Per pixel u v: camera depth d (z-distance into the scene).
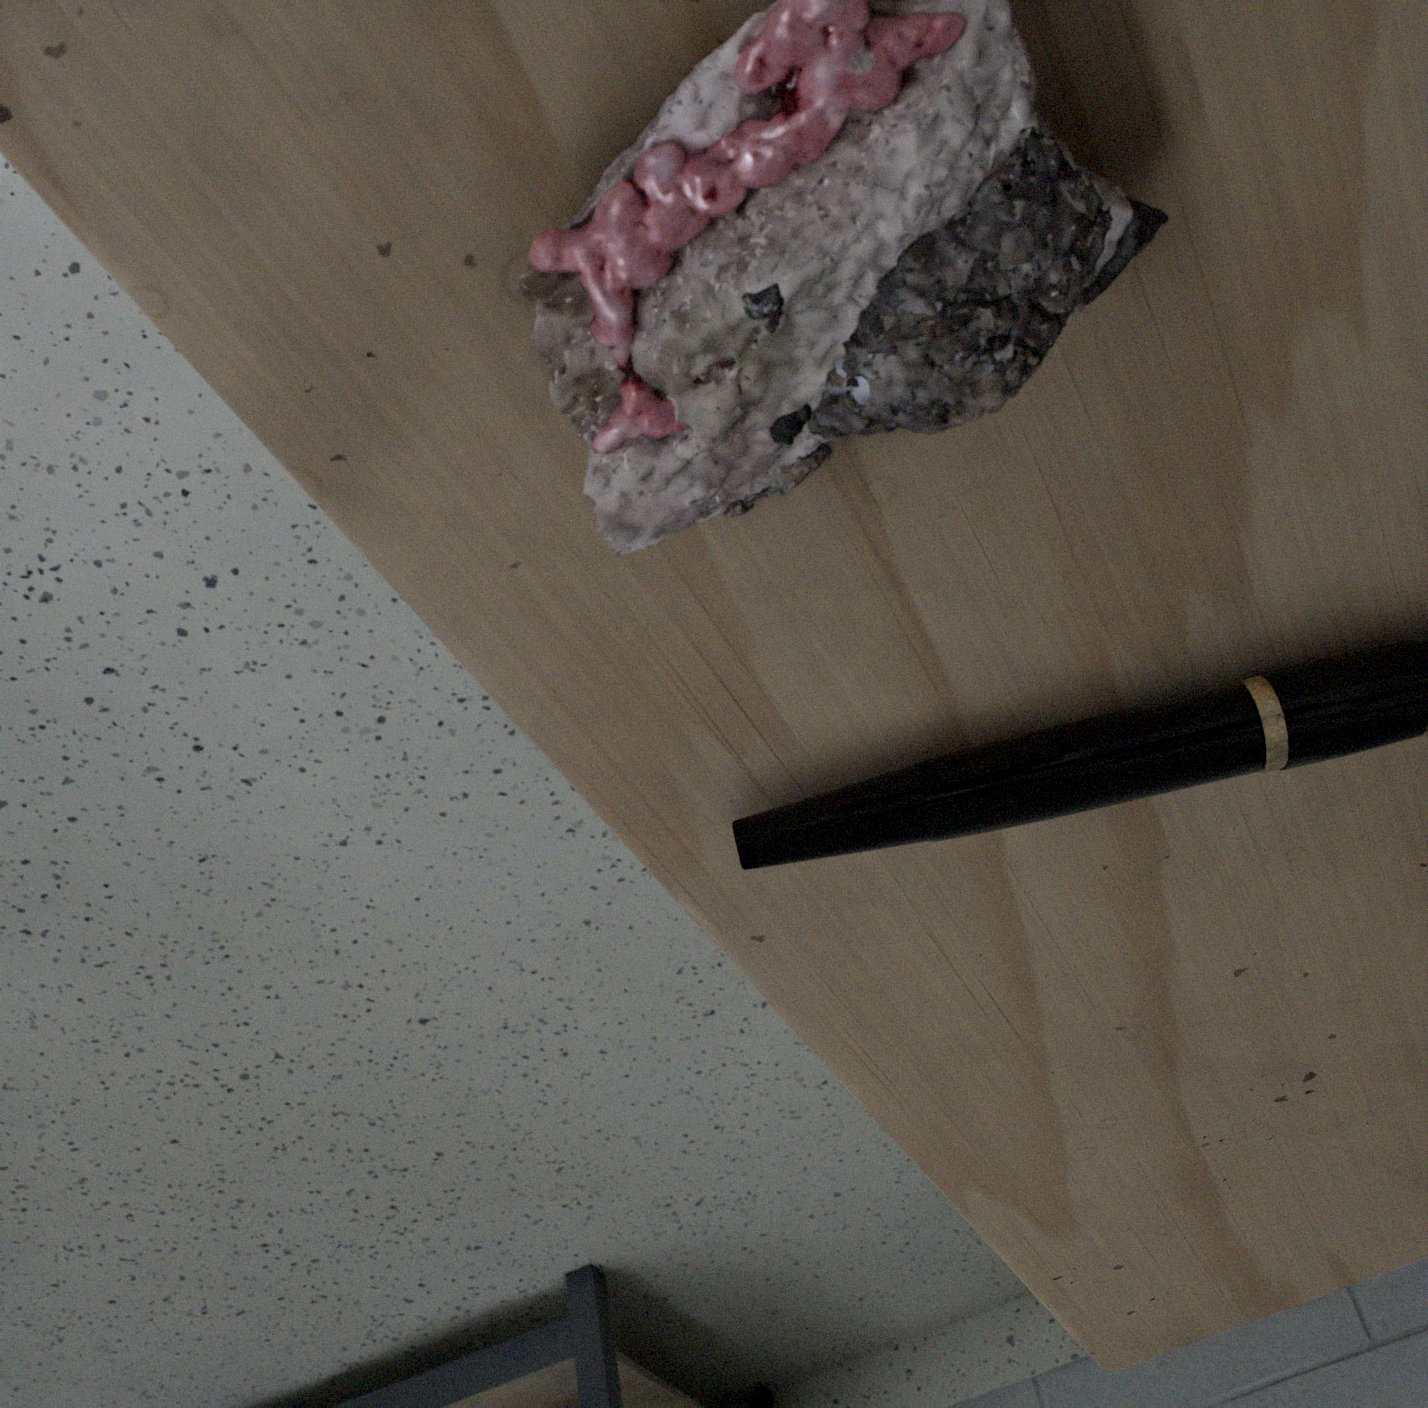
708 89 0.144
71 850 1.286
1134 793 0.225
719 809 0.232
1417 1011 0.306
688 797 0.230
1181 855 0.259
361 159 0.157
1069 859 0.254
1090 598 0.215
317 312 0.168
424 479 0.184
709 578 0.202
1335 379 0.196
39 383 0.996
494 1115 1.653
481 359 0.175
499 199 0.162
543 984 1.511
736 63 0.142
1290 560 0.216
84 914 1.341
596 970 1.510
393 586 0.195
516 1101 1.641
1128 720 0.224
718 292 0.153
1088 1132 0.317
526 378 0.177
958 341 0.153
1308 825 0.259
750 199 0.151
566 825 1.362
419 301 0.169
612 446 0.168
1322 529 0.213
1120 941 0.273
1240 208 0.177
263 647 1.174
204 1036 1.483
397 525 0.188
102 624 1.135
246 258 0.162
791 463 0.174
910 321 0.153
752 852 0.227
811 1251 1.980
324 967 1.441
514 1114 1.658
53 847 1.280
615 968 1.512
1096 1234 0.350
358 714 1.235
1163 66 0.164
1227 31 0.162
